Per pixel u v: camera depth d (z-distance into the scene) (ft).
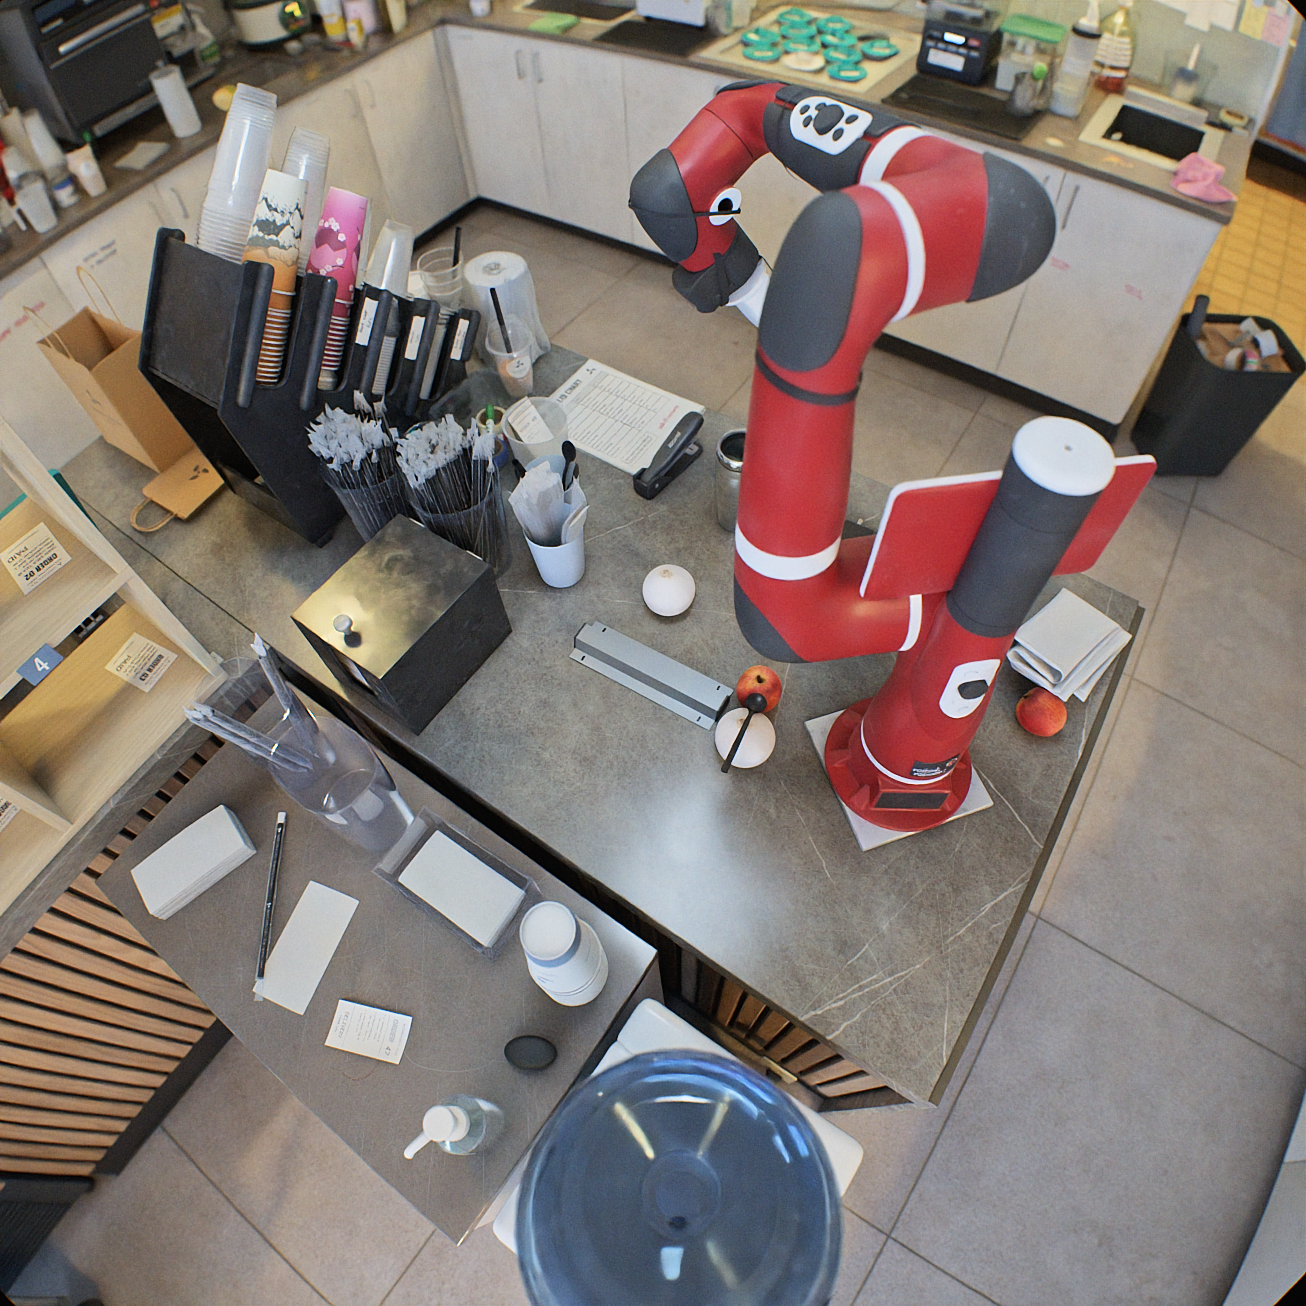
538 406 5.171
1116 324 7.762
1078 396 8.625
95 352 4.864
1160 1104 5.285
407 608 3.600
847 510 4.564
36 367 7.686
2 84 7.647
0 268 6.854
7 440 2.620
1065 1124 5.281
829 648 2.795
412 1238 5.101
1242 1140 5.074
